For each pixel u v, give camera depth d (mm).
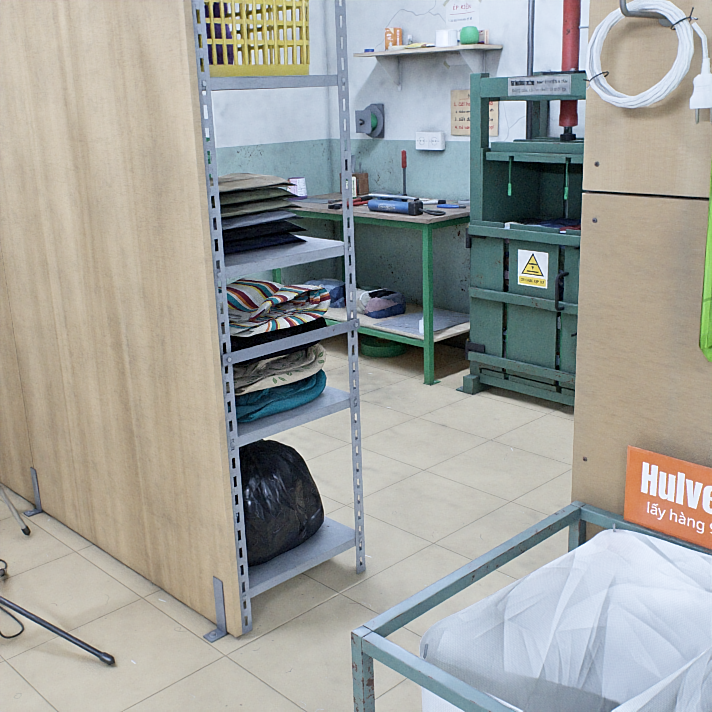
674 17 1094
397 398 4170
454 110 4587
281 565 2499
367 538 2883
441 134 4655
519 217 4160
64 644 2381
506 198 4067
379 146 5027
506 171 4031
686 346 1252
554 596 1256
